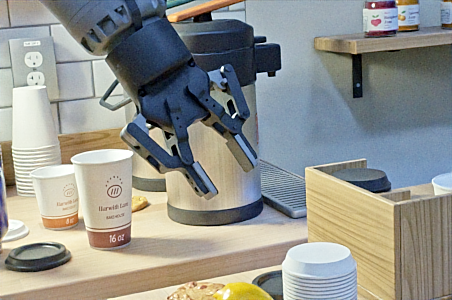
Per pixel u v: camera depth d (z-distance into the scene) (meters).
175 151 0.781
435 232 0.877
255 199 1.281
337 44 1.702
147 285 1.088
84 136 1.638
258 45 1.289
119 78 0.773
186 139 0.766
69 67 1.618
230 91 0.801
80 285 1.053
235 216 1.253
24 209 1.417
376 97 1.892
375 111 1.897
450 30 1.747
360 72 1.857
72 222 1.288
